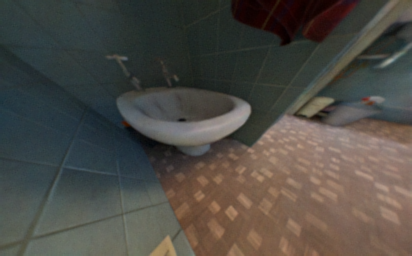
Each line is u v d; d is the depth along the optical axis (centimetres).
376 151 52.8
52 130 16.0
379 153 51.5
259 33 23.2
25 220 8.0
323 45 18.1
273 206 32.2
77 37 25.4
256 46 25.2
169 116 43.5
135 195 21.3
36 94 18.8
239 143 59.2
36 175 10.5
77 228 10.2
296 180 39.5
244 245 25.1
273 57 24.1
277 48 22.6
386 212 30.6
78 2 22.6
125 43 31.0
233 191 36.2
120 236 13.0
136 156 38.4
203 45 36.1
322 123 79.6
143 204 21.4
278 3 13.4
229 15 25.2
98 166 18.6
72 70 28.4
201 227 28.0
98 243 10.7
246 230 27.5
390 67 67.8
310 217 29.7
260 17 15.8
